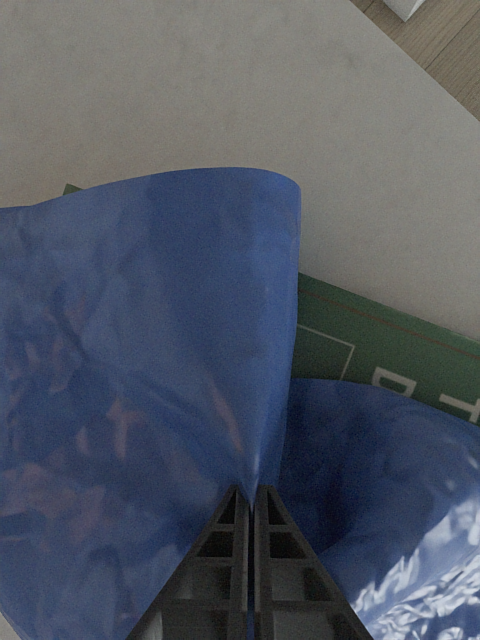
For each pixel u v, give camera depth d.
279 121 0.187
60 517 0.131
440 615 0.157
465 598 0.156
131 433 0.134
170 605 0.085
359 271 0.189
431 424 0.144
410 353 0.176
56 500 0.133
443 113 0.186
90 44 0.185
